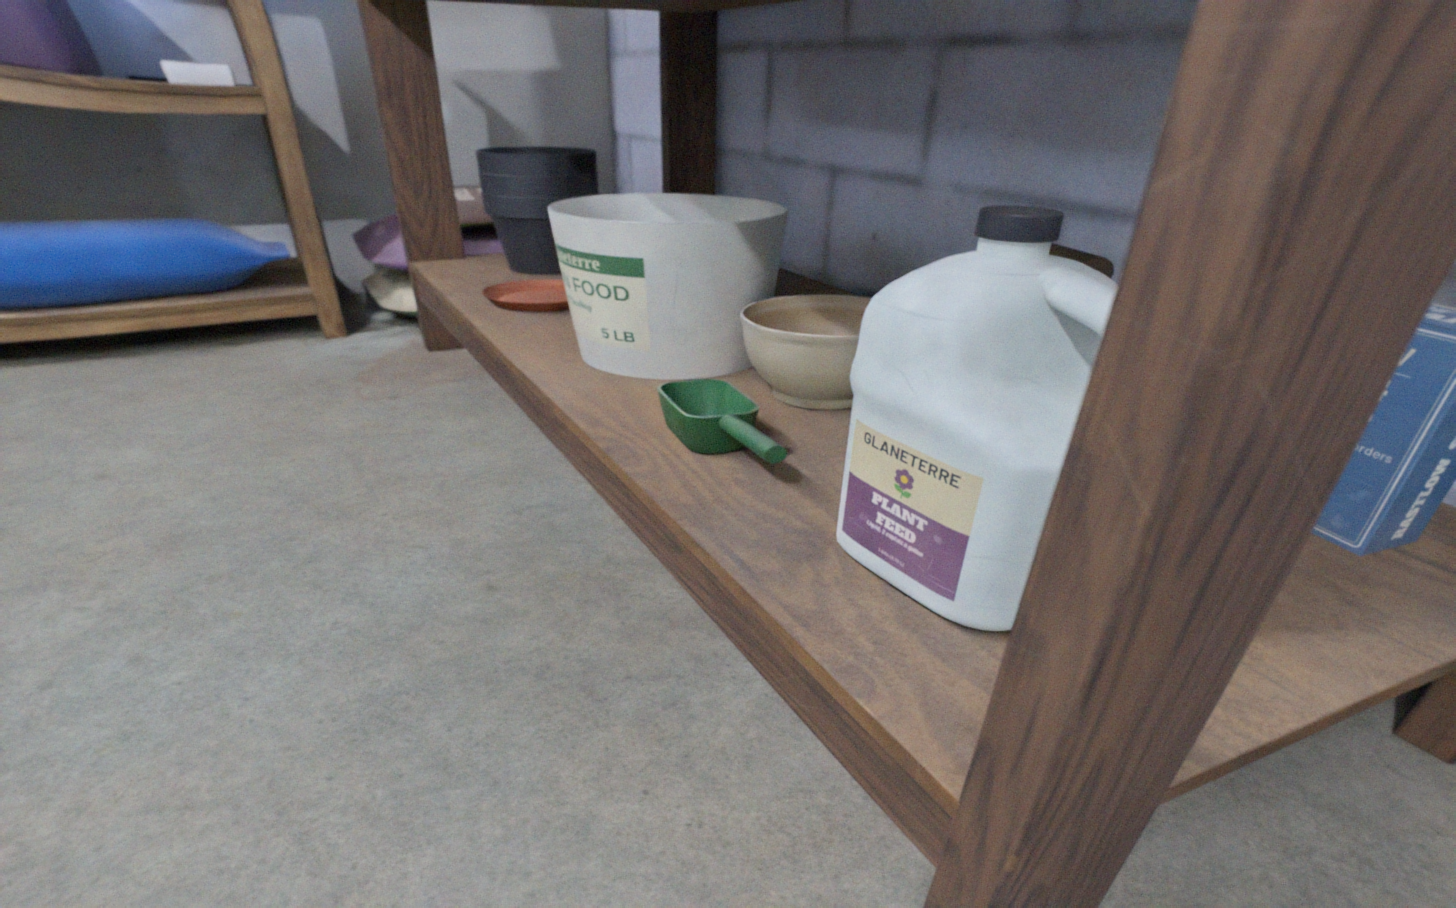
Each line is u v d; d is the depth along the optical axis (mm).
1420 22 175
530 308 1128
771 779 608
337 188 1790
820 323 887
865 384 475
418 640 748
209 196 1695
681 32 1395
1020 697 318
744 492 652
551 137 1916
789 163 1366
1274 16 180
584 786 598
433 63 1269
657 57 1666
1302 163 185
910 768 406
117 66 1532
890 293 456
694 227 788
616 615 788
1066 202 920
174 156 1632
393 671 709
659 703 679
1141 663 293
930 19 1014
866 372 474
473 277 1323
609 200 962
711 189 1574
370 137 1761
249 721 648
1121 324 235
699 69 1442
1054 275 433
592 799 588
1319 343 228
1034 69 905
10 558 855
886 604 515
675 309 842
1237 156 194
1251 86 187
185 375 1382
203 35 1554
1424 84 187
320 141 1726
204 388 1327
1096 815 361
